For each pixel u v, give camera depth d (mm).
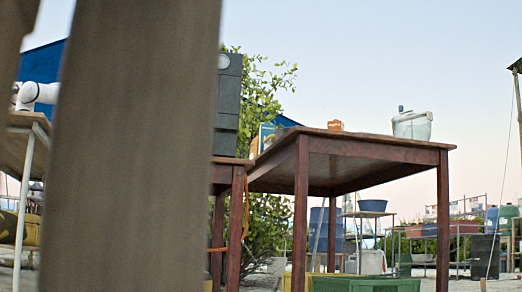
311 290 2218
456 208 6825
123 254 159
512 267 7598
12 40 119
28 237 2208
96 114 166
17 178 3078
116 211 161
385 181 2371
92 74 168
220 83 1757
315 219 6706
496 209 8460
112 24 174
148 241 162
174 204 167
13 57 123
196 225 167
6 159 2517
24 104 2512
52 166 159
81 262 155
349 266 5219
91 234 158
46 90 2528
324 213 6663
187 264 164
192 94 176
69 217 157
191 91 176
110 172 163
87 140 163
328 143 1795
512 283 4509
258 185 2942
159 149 169
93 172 162
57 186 158
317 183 2910
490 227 8441
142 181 165
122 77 171
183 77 176
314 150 1776
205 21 183
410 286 1845
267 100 4080
